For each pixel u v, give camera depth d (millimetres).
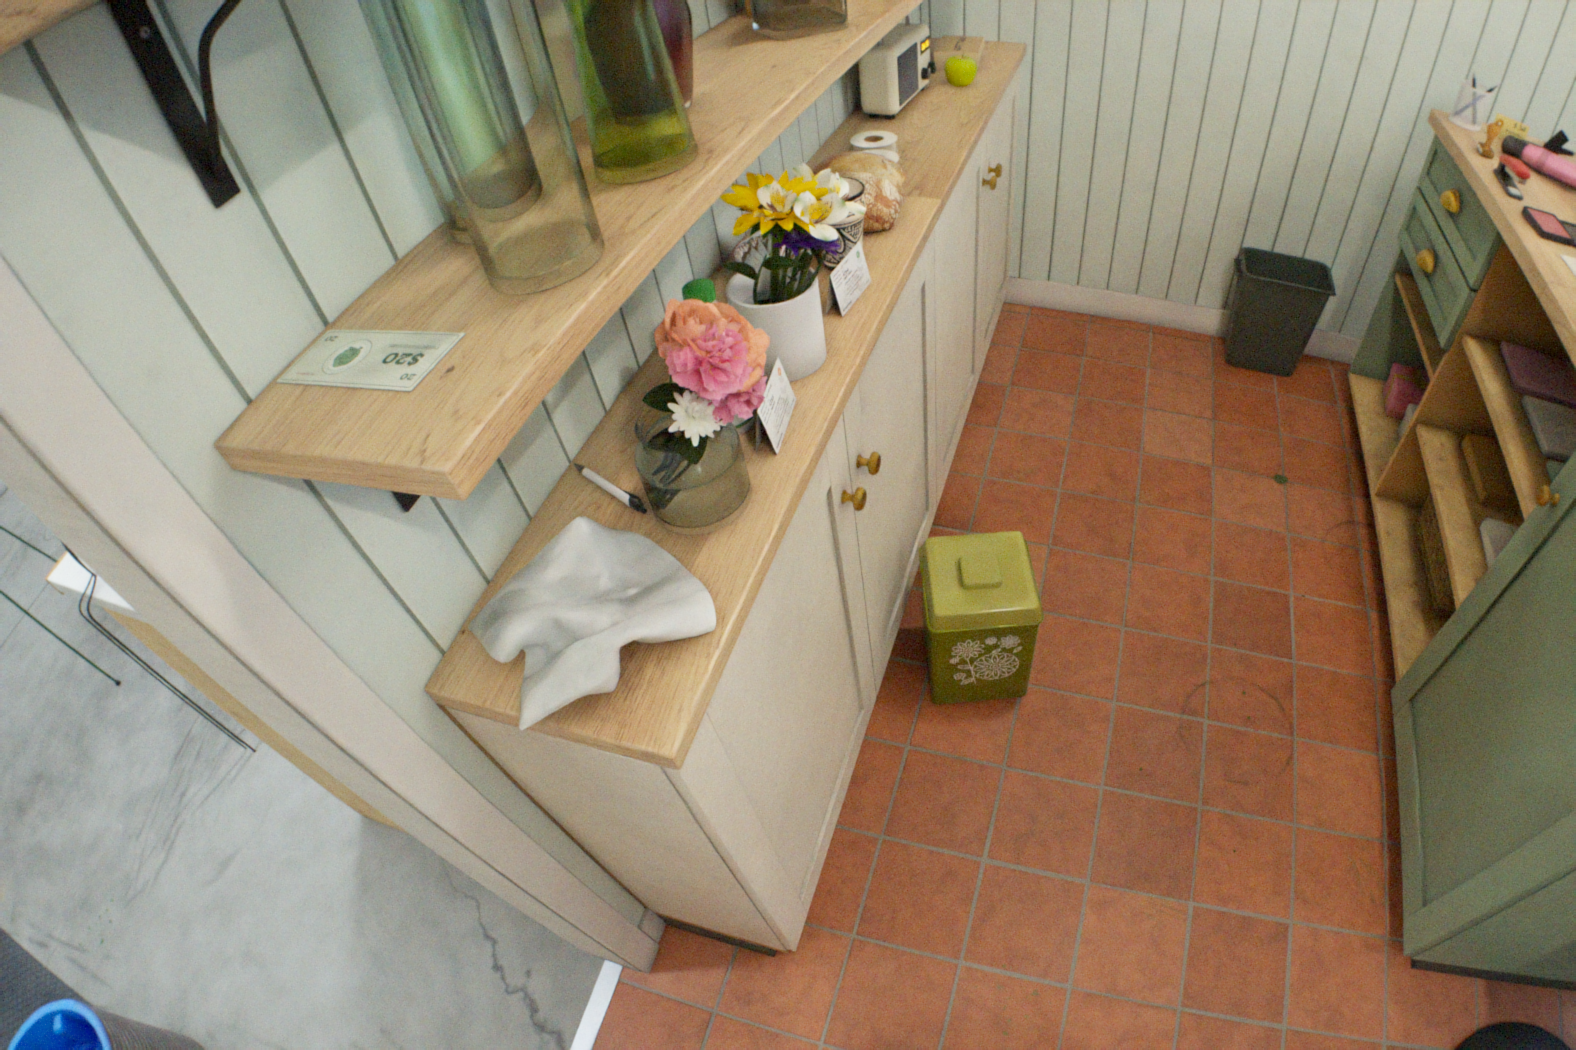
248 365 482
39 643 1964
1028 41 1851
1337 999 1317
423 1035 1336
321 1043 1318
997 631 1496
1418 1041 1255
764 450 916
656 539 844
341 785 1371
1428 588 1700
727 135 680
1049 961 1399
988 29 1849
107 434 375
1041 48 1858
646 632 711
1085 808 1564
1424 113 1670
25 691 1852
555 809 975
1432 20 1473
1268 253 2140
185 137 369
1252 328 2203
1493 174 1291
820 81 794
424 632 743
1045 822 1552
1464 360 1494
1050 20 1788
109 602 829
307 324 525
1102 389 2289
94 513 381
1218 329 2418
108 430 375
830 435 961
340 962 1413
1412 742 1422
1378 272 2086
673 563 820
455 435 440
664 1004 1377
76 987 1345
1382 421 2037
